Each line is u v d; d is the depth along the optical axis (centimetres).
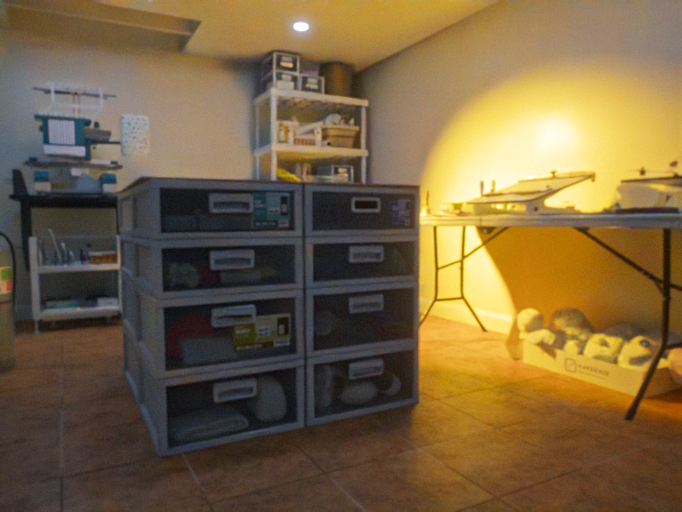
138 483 143.8
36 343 310.4
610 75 262.6
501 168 330.0
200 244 161.1
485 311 346.9
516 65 315.9
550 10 292.7
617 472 148.6
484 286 347.6
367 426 182.7
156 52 415.8
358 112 484.0
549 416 191.1
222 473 149.2
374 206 223.7
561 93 288.5
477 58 344.8
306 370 181.8
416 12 344.2
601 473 148.0
